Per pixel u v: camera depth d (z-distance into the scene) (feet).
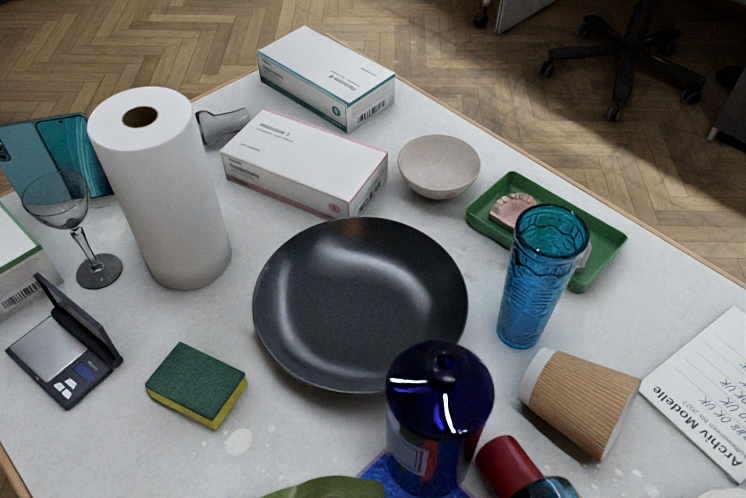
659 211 7.035
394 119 3.653
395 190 3.271
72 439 2.394
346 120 3.489
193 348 2.536
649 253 2.993
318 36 3.841
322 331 2.675
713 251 6.654
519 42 9.274
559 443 2.383
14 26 9.565
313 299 2.778
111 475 2.304
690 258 2.973
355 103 3.454
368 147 3.182
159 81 8.641
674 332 2.705
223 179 3.325
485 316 2.759
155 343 2.670
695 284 2.873
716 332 2.682
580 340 2.679
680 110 8.220
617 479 2.294
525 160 3.422
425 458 1.922
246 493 2.262
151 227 2.508
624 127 7.994
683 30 9.487
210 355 2.632
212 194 2.617
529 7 9.521
